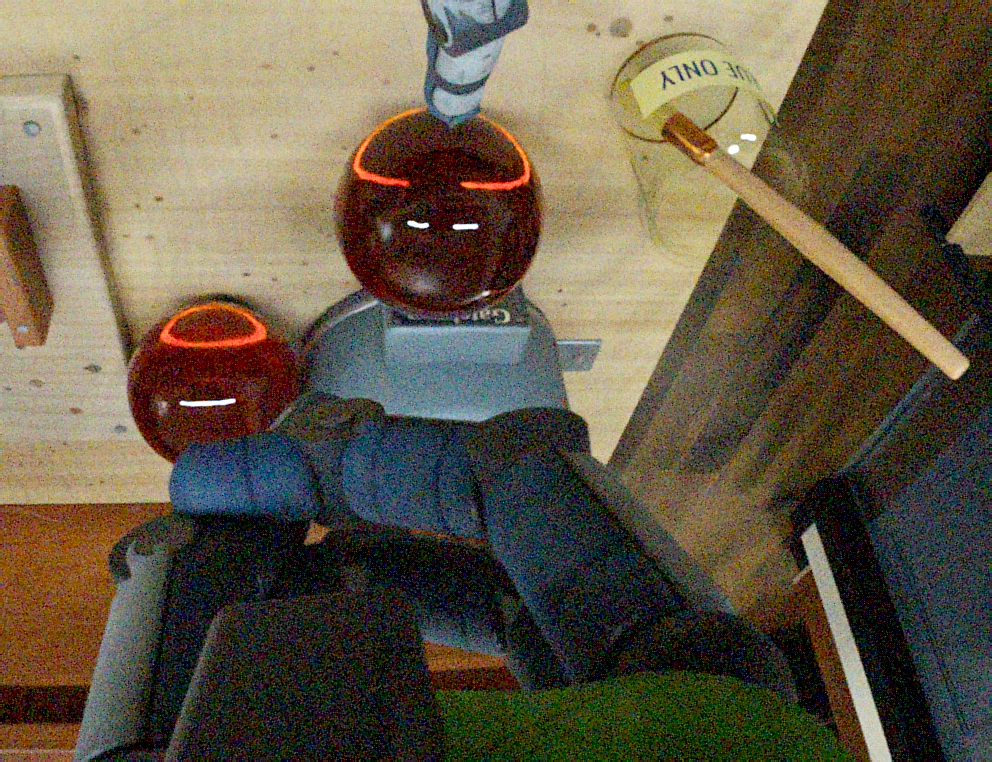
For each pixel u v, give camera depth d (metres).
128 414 0.499
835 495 2.749
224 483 0.134
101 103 0.349
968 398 2.208
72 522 0.597
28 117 0.328
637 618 0.085
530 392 0.435
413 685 0.052
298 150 0.387
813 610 3.100
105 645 0.110
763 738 0.063
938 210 1.760
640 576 0.089
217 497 0.134
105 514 0.606
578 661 0.088
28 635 0.543
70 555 0.582
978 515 2.181
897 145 1.621
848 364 2.241
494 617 0.132
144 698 0.095
